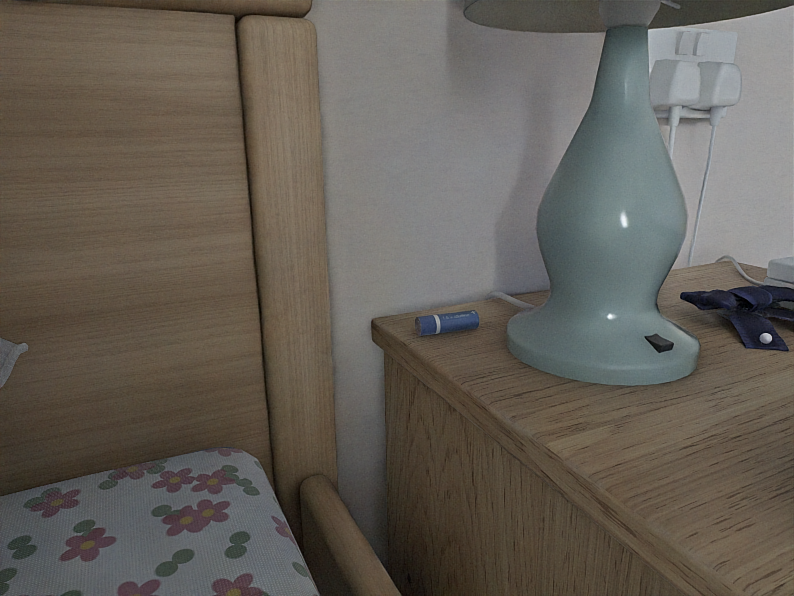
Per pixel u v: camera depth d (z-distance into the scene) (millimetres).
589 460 272
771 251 760
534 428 301
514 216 566
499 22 416
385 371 495
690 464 268
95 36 325
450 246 542
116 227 354
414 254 528
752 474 259
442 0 478
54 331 354
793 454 275
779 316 442
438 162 515
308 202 390
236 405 418
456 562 419
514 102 533
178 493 305
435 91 496
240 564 256
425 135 502
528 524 328
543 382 354
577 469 267
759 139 694
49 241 341
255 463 353
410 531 492
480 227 552
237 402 417
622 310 366
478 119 521
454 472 403
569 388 346
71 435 374
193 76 352
